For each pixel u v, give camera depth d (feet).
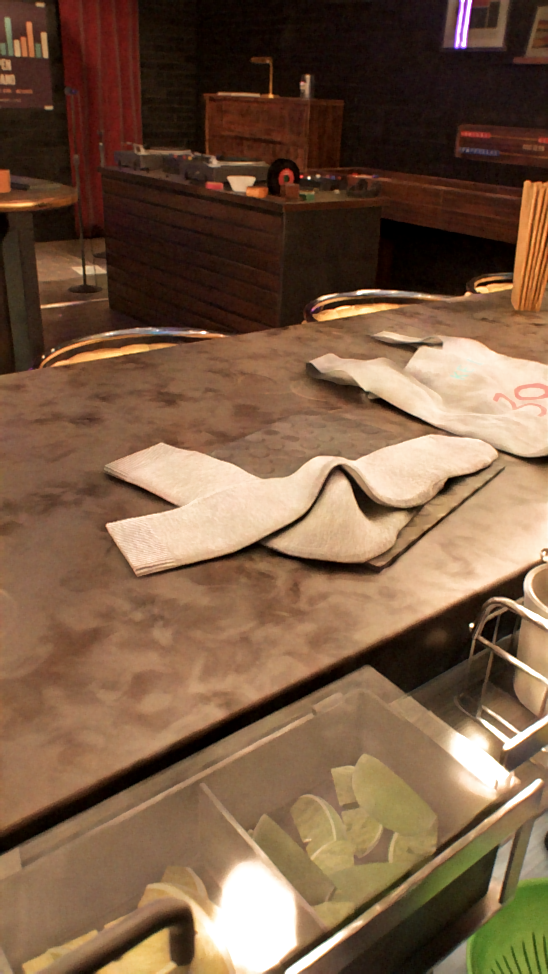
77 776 1.173
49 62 22.650
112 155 24.310
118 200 15.965
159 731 1.261
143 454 2.154
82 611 1.541
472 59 17.488
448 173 18.767
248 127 22.363
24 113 22.760
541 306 4.015
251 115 22.128
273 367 2.954
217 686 1.362
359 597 1.621
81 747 1.225
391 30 19.024
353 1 19.714
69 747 1.224
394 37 18.999
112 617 1.527
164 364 2.936
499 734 1.609
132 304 16.615
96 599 1.578
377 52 19.520
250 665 1.415
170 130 25.698
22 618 1.513
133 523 1.812
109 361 2.942
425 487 1.956
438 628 1.608
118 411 2.494
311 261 12.711
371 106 20.099
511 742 1.256
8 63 21.993
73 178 23.797
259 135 22.074
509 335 3.491
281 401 2.632
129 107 23.943
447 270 19.509
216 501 1.871
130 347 4.503
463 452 2.209
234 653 1.444
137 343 15.242
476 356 3.103
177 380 2.780
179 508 1.876
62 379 2.743
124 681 1.364
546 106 16.406
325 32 20.696
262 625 1.523
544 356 3.221
